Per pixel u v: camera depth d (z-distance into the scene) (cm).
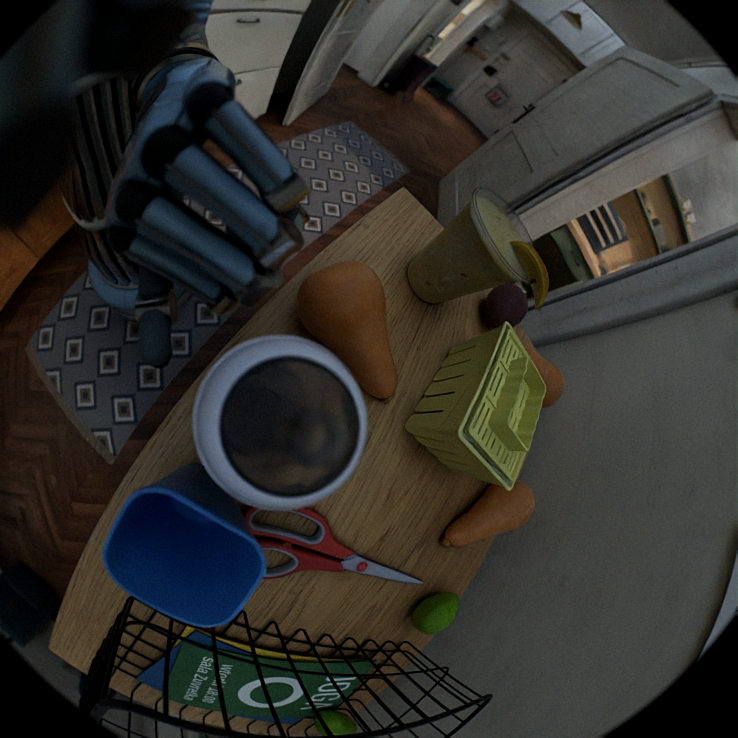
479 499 25.2
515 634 14.1
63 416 56.6
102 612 6.0
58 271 61.8
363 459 21.3
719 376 11.3
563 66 151.9
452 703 8.7
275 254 9.7
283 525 16.9
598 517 18.7
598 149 62.1
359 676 8.9
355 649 15.1
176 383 85.7
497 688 8.2
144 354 8.9
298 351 9.0
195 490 9.0
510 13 117.5
